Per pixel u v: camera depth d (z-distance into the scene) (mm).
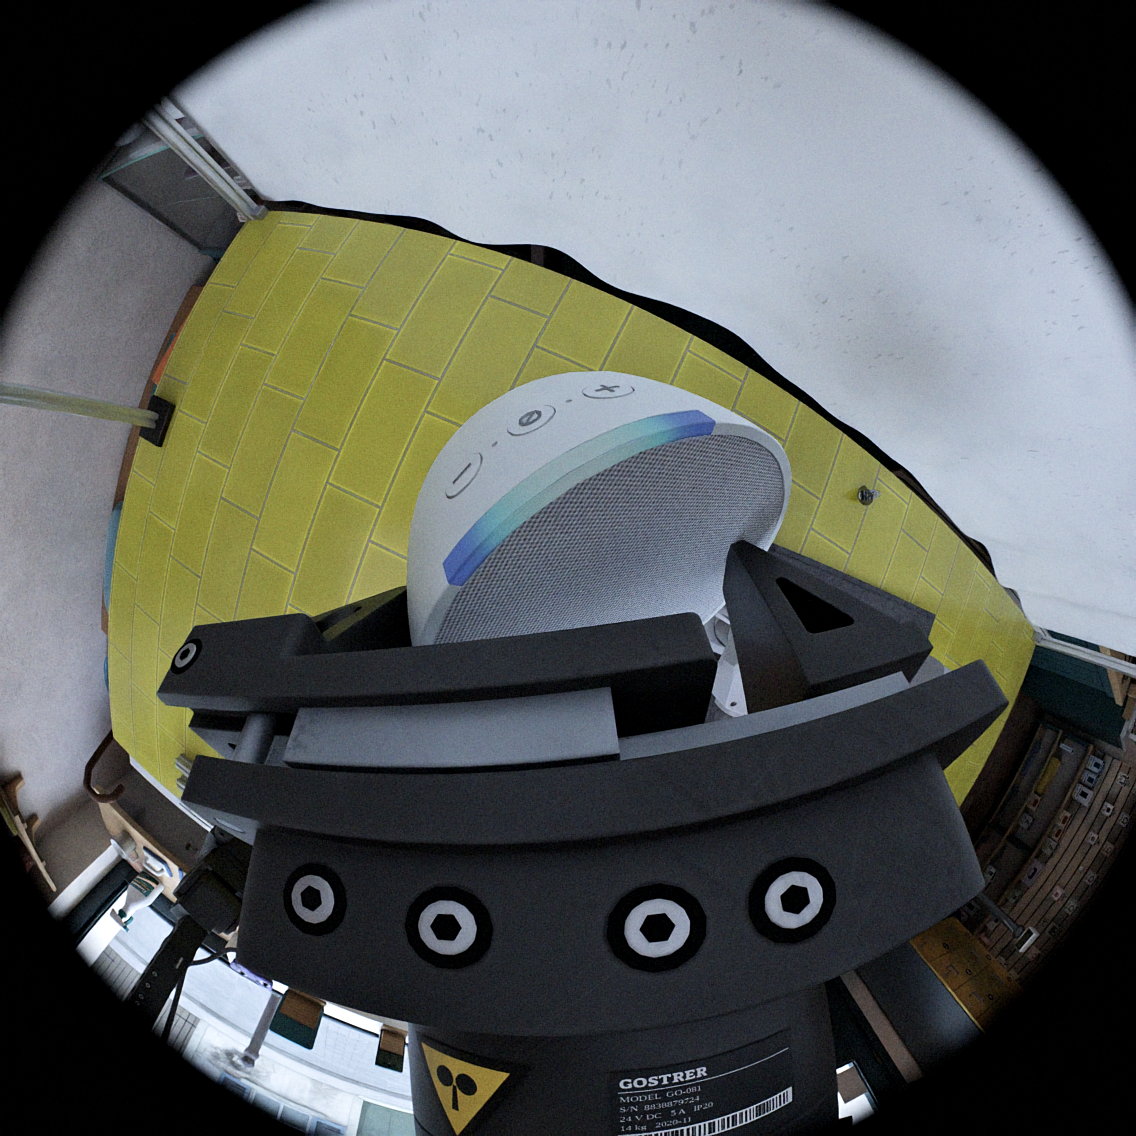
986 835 1526
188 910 215
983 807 1581
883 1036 616
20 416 257
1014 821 1311
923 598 459
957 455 324
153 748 416
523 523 59
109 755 740
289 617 56
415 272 375
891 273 192
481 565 62
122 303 431
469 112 178
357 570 410
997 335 157
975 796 1544
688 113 142
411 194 317
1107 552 191
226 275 348
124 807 664
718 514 85
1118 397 82
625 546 77
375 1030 610
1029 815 1241
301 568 406
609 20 84
